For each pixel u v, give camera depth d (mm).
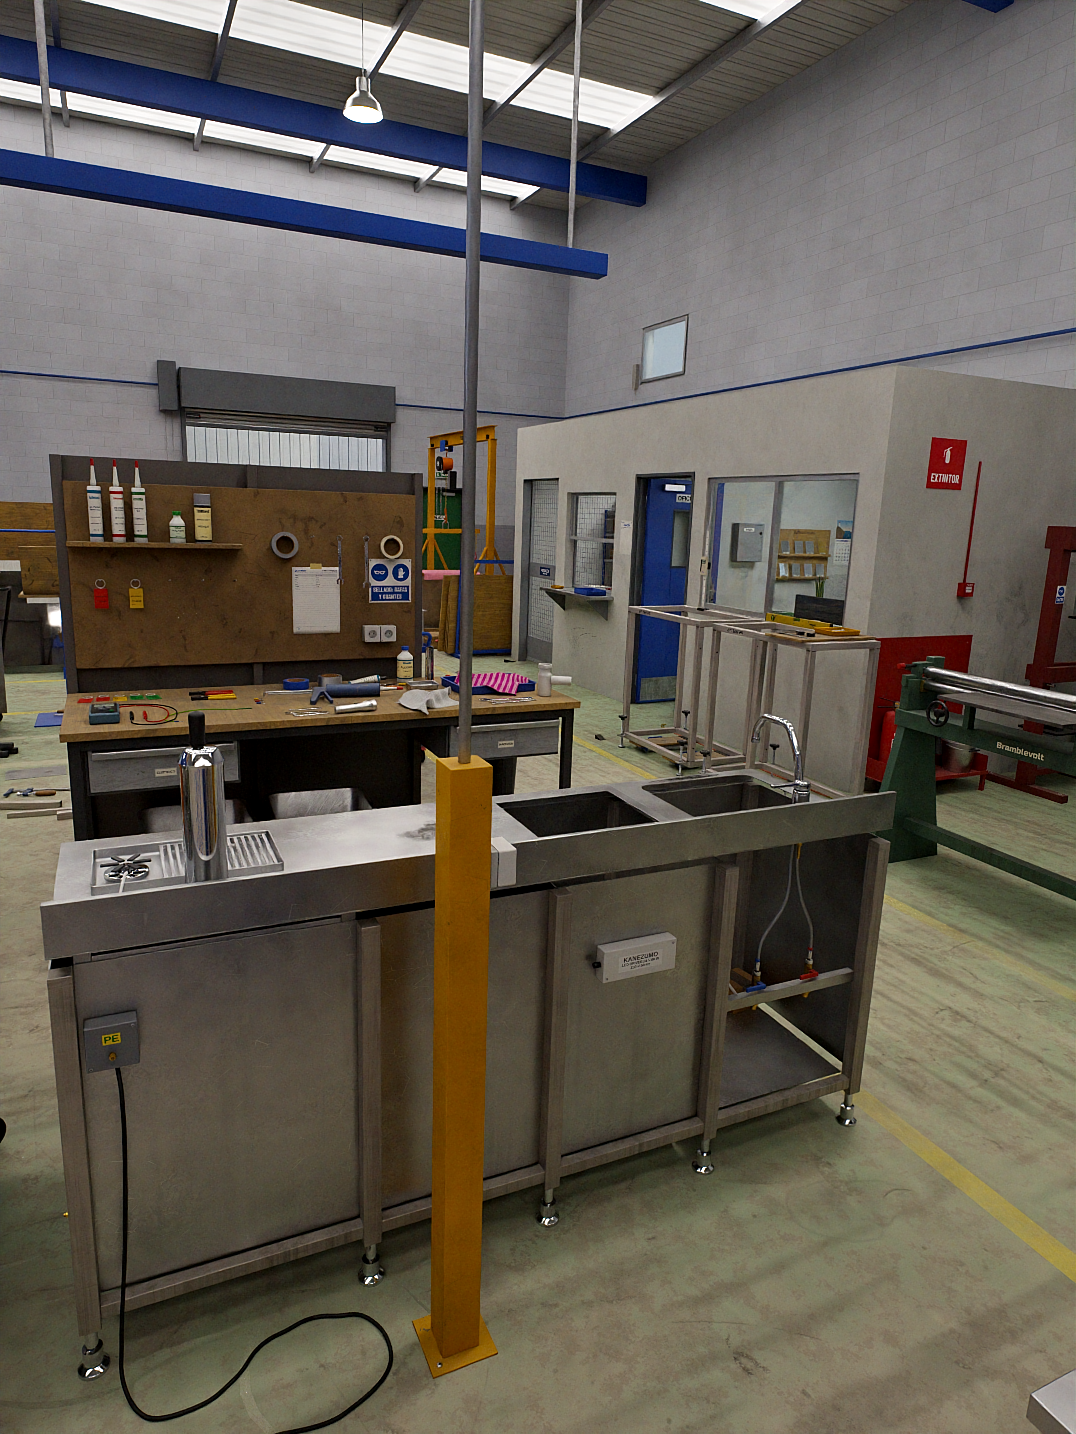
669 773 6096
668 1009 2267
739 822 2185
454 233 3301
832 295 9851
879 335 9292
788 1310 1981
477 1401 1754
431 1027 1985
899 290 9027
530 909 2030
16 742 6296
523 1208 2244
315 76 10589
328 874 1767
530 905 2028
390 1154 2009
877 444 5411
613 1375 1817
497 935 2008
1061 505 6082
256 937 1773
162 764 3266
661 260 12769
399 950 1912
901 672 5758
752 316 11072
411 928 1913
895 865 4591
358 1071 1926
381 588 4165
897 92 8904
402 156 11594
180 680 3933
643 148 12332
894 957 3614
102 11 9335
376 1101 1919
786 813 2243
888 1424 1737
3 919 3672
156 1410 1715
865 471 5509
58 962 1797
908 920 3957
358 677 4266
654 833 2083
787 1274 2075
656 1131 2317
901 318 9025
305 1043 1865
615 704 8257
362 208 13663
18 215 11907
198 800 1692
